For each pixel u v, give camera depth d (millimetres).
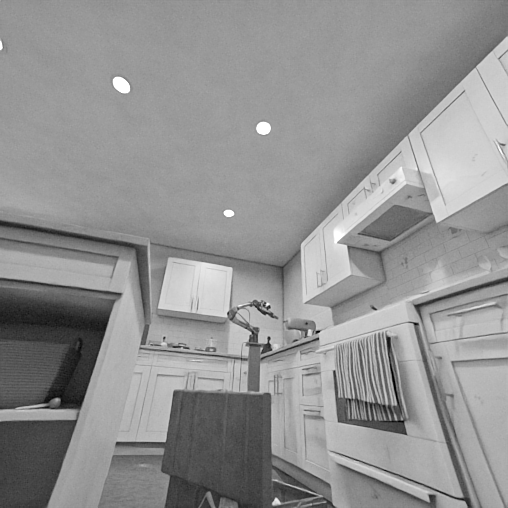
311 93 2011
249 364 2410
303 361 2166
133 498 1552
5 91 2192
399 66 1838
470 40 1724
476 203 1395
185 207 3304
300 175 2725
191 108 2172
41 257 841
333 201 3039
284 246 3976
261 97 2058
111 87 2077
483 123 1428
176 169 2761
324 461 1730
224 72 1922
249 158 2575
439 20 1644
